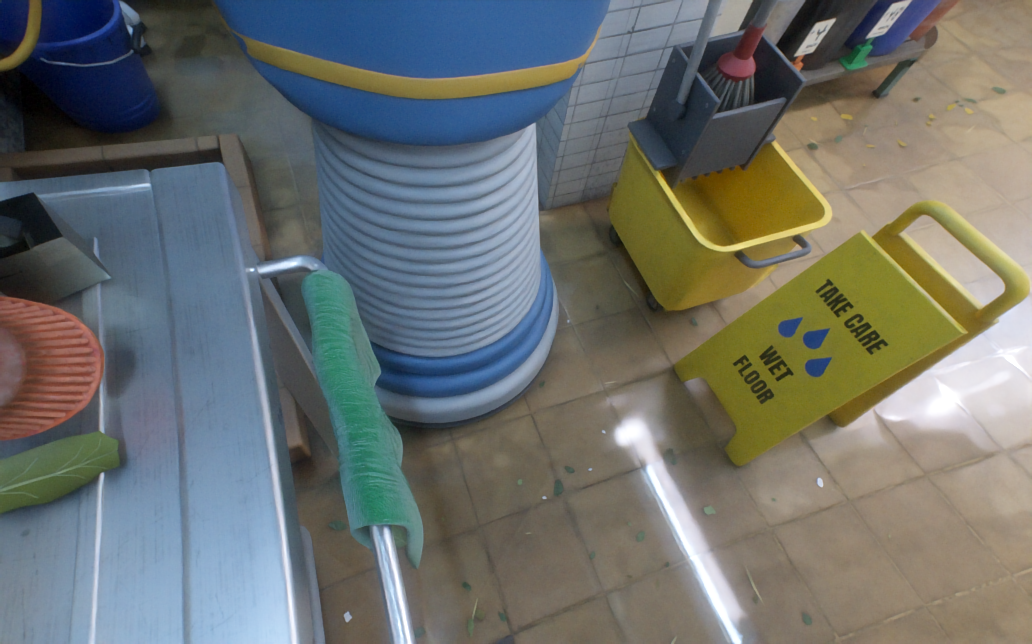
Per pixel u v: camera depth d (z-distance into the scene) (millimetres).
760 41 1155
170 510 309
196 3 1875
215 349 354
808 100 1918
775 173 1258
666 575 1111
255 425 331
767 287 1506
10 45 1323
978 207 1709
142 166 1441
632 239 1372
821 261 983
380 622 1027
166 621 284
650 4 1139
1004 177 1777
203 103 1661
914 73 2014
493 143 721
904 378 1049
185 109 1641
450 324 965
